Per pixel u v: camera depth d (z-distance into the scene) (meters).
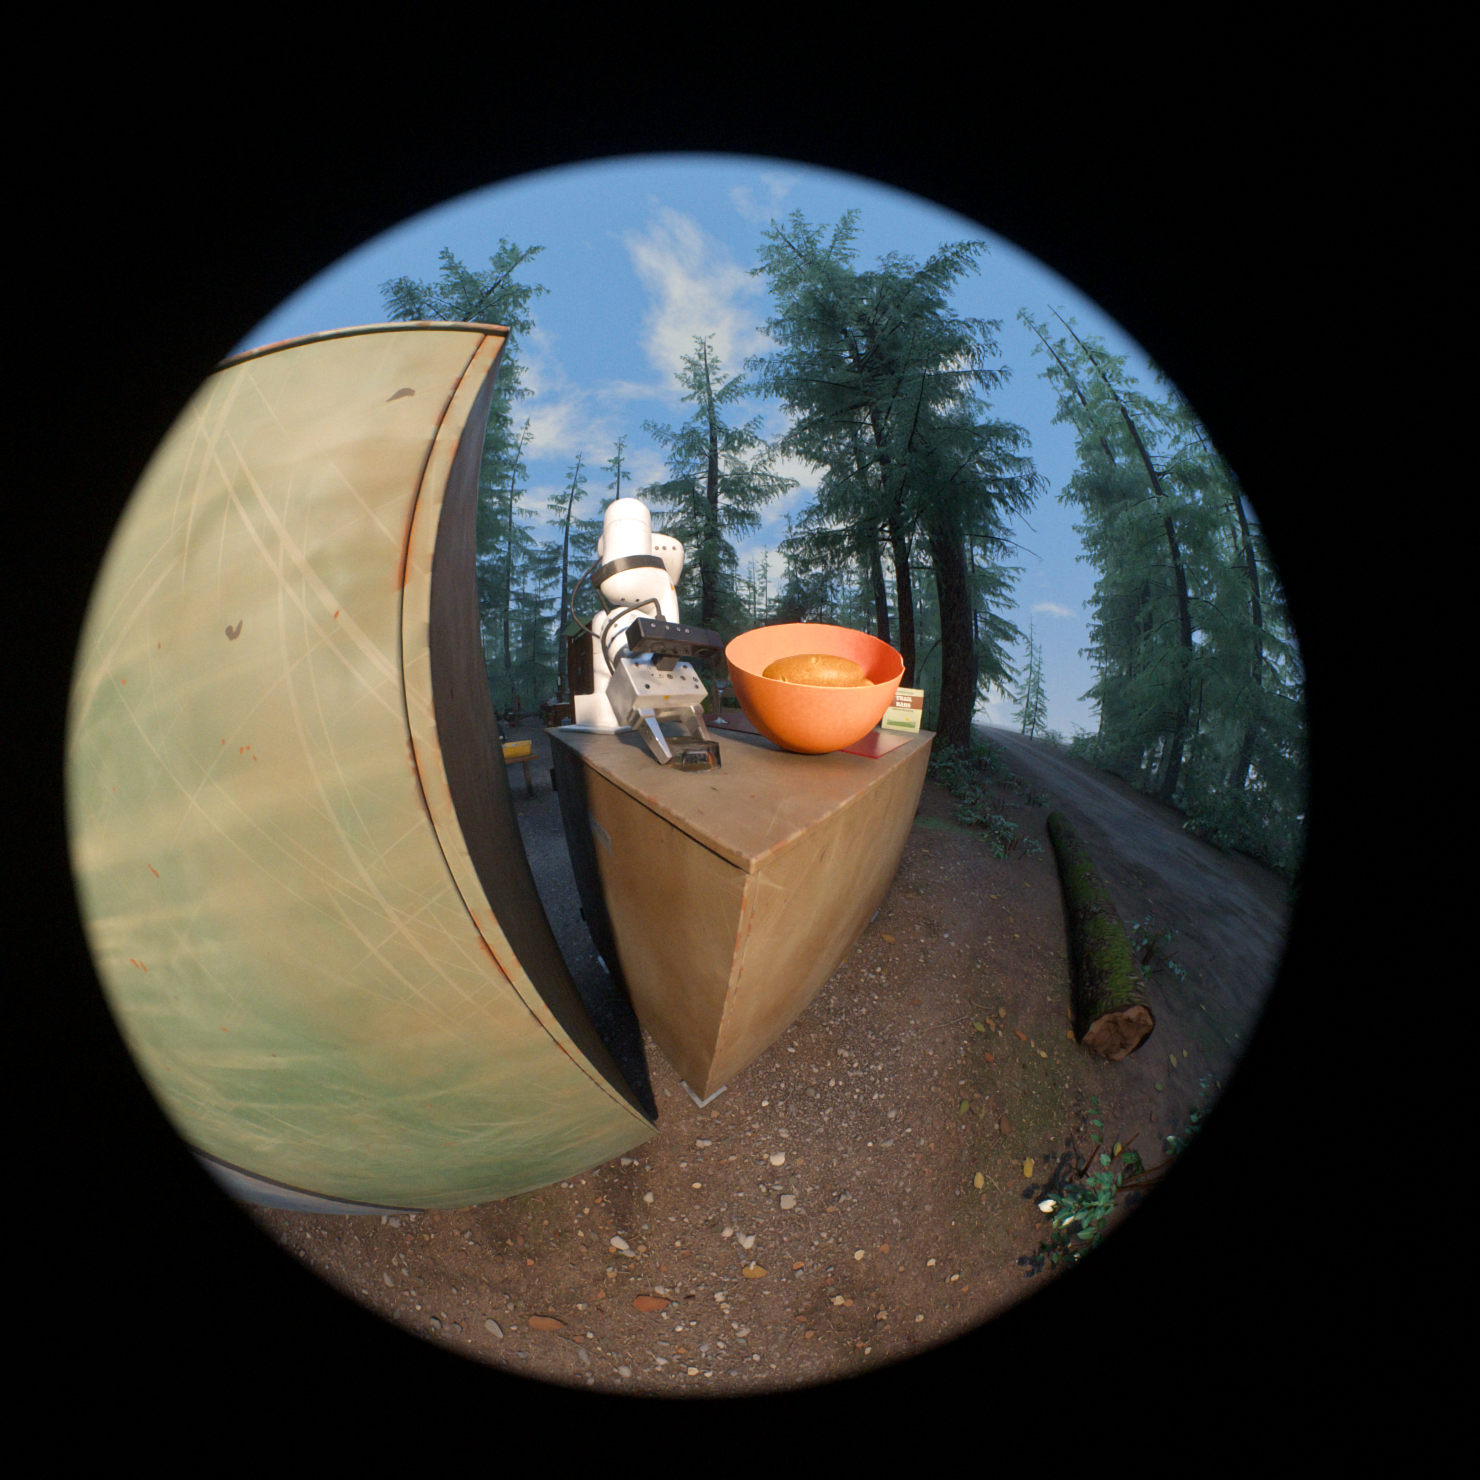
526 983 0.084
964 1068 0.324
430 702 0.051
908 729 0.767
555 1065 0.103
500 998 0.078
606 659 0.324
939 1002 0.598
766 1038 0.446
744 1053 0.377
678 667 0.344
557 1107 0.112
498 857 0.125
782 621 13.034
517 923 0.116
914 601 15.344
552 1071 0.102
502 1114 0.082
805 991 0.485
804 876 0.223
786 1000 0.386
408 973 0.053
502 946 0.076
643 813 0.266
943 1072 0.351
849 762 0.338
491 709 0.299
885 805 0.394
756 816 0.187
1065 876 0.797
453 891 0.064
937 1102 0.271
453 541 0.055
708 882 0.196
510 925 0.094
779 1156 0.278
